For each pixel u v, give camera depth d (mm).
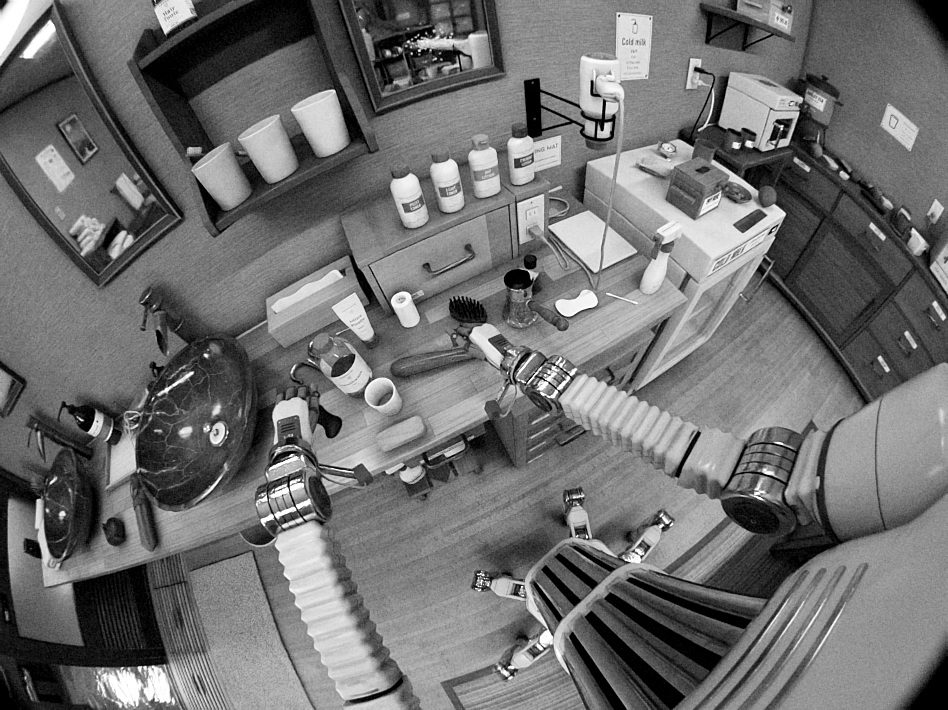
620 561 552
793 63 736
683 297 685
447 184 599
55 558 365
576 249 794
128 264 513
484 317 714
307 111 360
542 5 486
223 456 616
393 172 549
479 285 789
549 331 694
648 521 918
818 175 872
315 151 425
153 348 699
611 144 888
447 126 672
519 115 713
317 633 225
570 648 367
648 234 778
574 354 658
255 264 713
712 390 1283
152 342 685
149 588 1072
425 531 1197
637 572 444
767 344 1329
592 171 854
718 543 952
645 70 692
